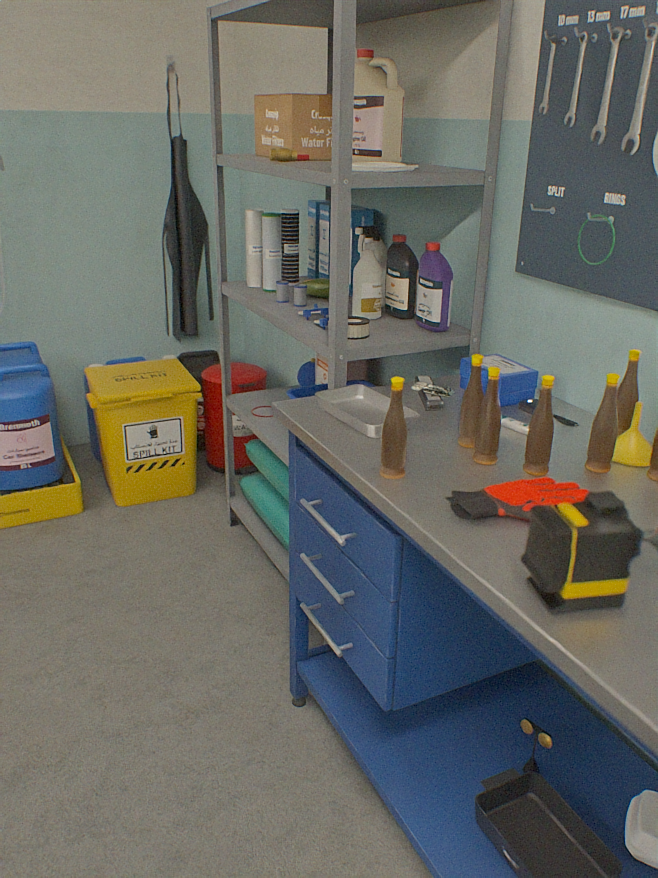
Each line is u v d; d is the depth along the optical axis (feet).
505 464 4.880
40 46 10.027
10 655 7.448
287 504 8.666
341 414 5.462
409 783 5.453
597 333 5.633
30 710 6.771
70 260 11.146
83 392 11.932
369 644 5.166
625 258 5.206
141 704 6.863
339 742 6.488
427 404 5.720
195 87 11.055
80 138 10.628
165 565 8.974
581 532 3.263
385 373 8.612
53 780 6.069
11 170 10.393
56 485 9.867
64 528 9.727
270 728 6.622
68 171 10.711
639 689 2.971
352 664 5.487
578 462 4.928
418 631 4.977
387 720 6.017
